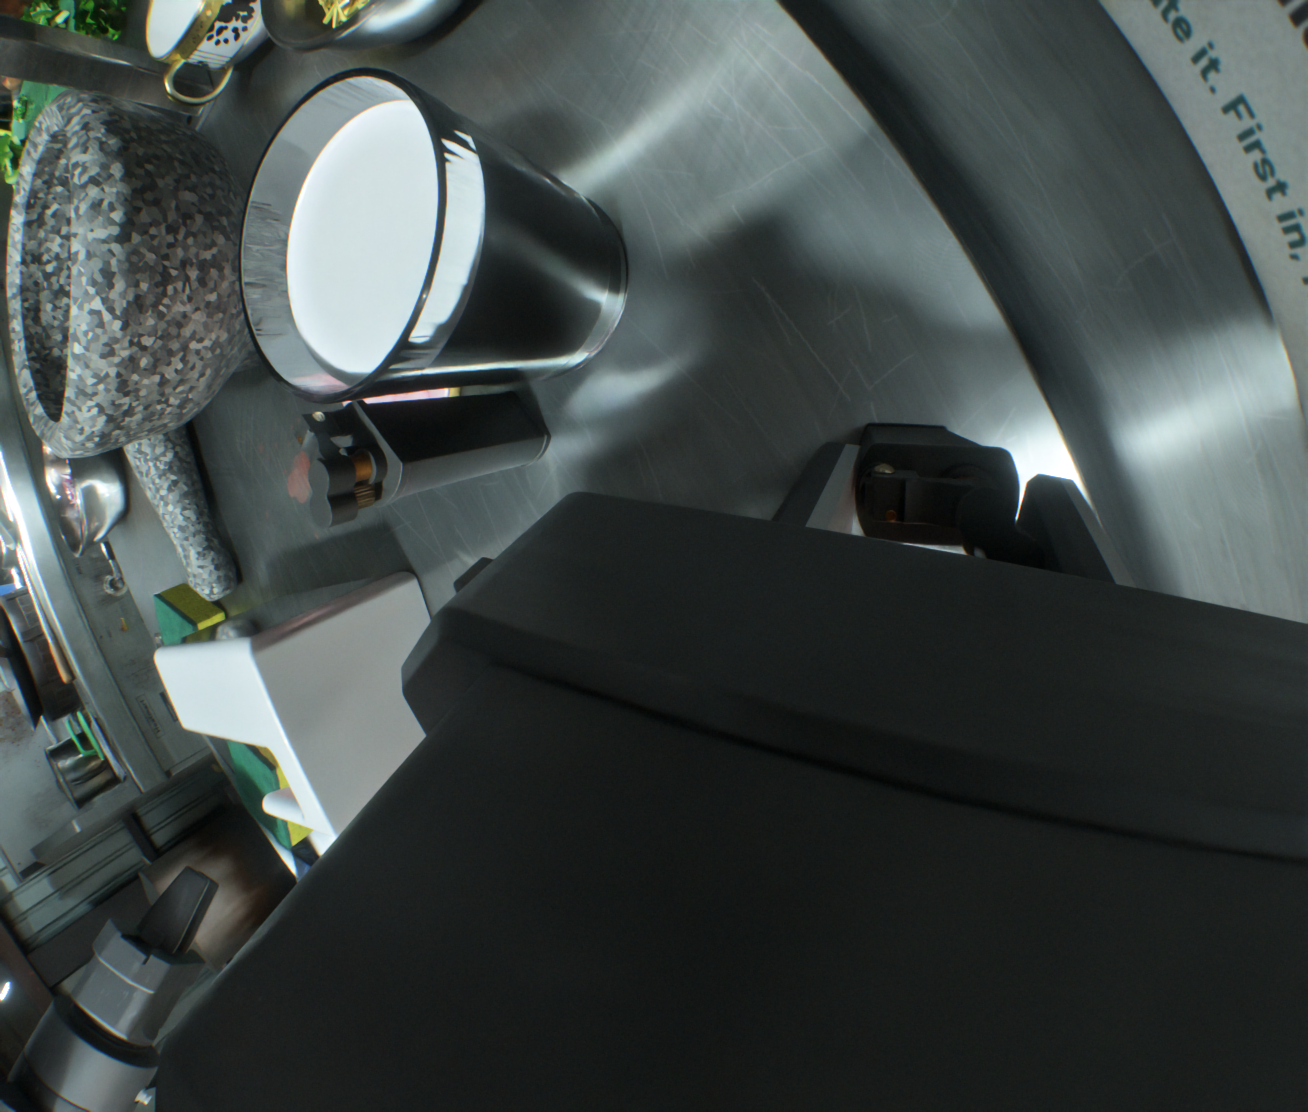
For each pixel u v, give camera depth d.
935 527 0.095
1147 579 0.146
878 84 0.140
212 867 1.270
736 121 0.150
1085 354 0.121
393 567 0.262
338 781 0.197
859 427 0.167
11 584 1.183
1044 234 0.106
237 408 0.284
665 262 0.174
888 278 0.150
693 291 0.173
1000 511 0.073
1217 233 0.051
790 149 0.148
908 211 0.141
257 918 1.318
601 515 0.057
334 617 0.210
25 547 0.902
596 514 0.057
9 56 0.117
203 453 0.313
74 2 0.261
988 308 0.141
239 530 0.316
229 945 1.211
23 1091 0.138
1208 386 0.073
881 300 0.153
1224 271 0.054
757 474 0.184
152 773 0.979
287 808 0.206
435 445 0.154
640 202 0.170
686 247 0.170
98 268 0.128
